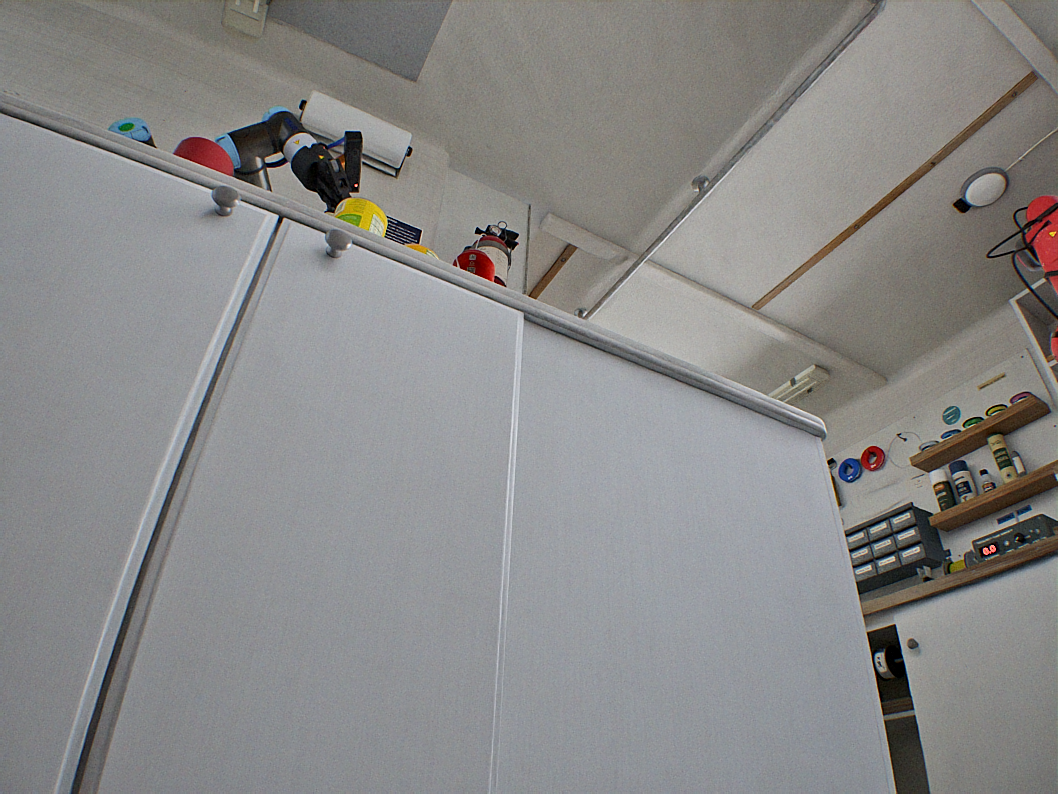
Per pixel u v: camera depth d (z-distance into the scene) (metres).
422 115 1.802
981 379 2.323
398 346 0.711
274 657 0.493
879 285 2.254
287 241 0.710
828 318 2.417
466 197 1.913
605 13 1.538
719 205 2.012
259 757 0.451
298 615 0.519
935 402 2.483
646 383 0.923
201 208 0.675
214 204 0.686
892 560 2.300
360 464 0.616
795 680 0.773
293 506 0.563
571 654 0.644
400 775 0.492
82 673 0.421
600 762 0.599
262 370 0.615
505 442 0.716
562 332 0.887
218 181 0.707
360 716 0.502
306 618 0.520
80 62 1.397
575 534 0.723
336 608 0.537
